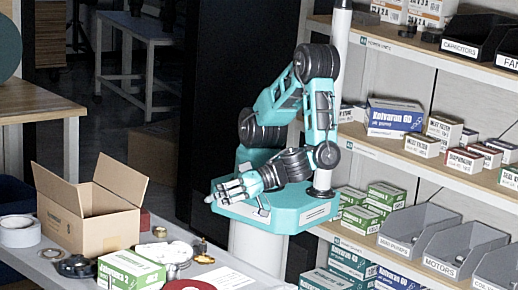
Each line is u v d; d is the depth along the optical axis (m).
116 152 5.575
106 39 7.661
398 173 3.837
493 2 3.359
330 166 2.312
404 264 3.330
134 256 2.120
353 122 3.535
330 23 3.272
